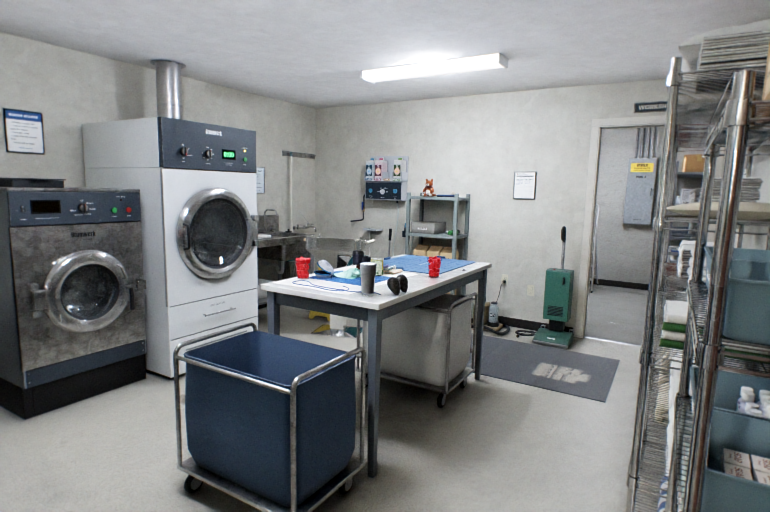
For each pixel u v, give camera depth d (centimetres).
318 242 447.3
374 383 230.4
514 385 356.7
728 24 283.6
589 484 237.1
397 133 559.9
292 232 563.9
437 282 276.4
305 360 236.2
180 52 370.1
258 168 541.3
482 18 282.9
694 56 166.9
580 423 299.9
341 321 473.1
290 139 583.4
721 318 71.5
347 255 445.9
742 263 95.0
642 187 704.7
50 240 288.5
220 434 205.4
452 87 472.9
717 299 71.2
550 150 473.8
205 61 395.3
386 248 584.8
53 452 254.5
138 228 335.3
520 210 495.5
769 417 103.6
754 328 74.0
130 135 342.2
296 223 606.6
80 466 242.5
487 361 404.2
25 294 279.9
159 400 318.6
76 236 300.9
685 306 156.2
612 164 733.2
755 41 128.7
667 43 321.4
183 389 336.6
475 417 304.7
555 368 391.4
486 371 381.6
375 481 235.6
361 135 585.8
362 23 296.1
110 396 322.9
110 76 395.1
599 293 695.4
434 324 311.0
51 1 271.6
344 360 223.4
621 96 436.8
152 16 292.2
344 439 214.1
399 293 239.6
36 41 348.3
